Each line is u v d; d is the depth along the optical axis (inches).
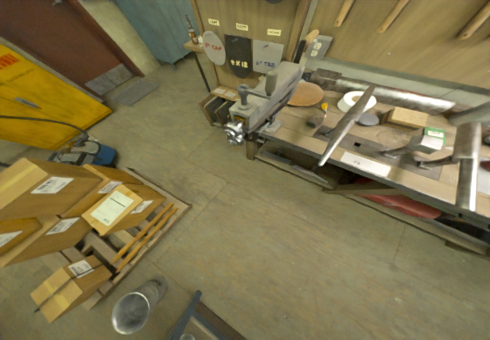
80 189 37.64
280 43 30.76
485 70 21.58
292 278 42.68
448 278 40.35
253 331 38.29
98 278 39.19
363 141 24.69
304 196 53.02
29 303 44.29
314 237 46.98
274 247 46.49
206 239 48.87
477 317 36.69
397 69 26.34
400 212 41.66
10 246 34.11
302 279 42.42
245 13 28.65
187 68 94.75
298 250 45.69
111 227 37.26
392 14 19.98
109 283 41.28
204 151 64.80
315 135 25.89
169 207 48.58
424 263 42.16
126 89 88.73
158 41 75.86
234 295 41.84
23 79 50.27
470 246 37.08
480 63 21.19
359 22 23.13
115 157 66.66
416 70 25.24
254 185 56.17
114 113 80.09
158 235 46.09
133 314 37.20
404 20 20.83
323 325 37.91
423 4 18.90
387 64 26.36
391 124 24.79
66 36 63.86
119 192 41.42
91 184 39.33
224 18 31.44
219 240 48.47
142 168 63.04
